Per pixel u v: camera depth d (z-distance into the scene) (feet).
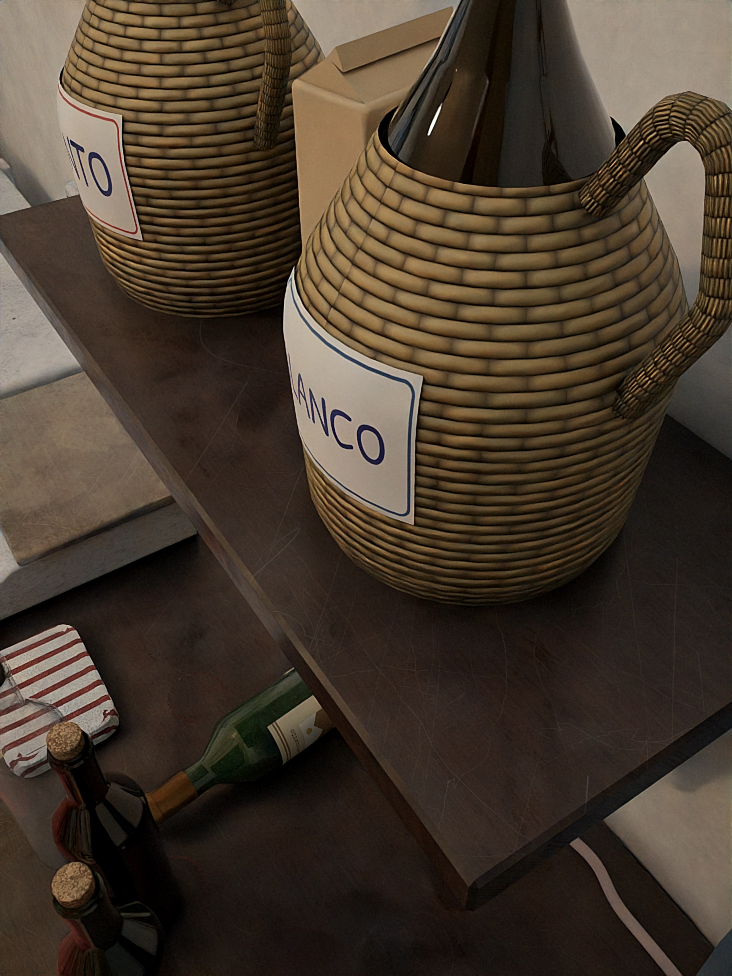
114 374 2.066
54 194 6.228
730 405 1.812
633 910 2.727
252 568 1.641
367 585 1.611
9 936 2.685
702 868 2.561
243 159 1.939
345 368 1.292
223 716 2.980
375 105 1.650
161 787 2.844
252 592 1.635
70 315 2.243
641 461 1.449
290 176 2.031
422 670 1.480
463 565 1.466
